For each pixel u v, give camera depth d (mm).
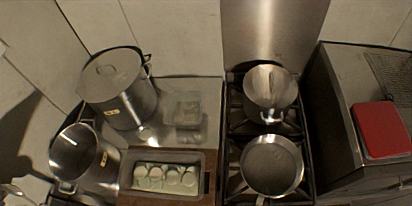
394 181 735
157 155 809
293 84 759
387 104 512
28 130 588
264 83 770
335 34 715
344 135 567
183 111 862
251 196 742
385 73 591
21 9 509
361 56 668
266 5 657
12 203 482
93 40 863
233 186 773
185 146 833
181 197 706
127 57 799
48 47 669
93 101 697
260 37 787
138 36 839
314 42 765
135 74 744
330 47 709
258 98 741
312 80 855
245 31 770
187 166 740
